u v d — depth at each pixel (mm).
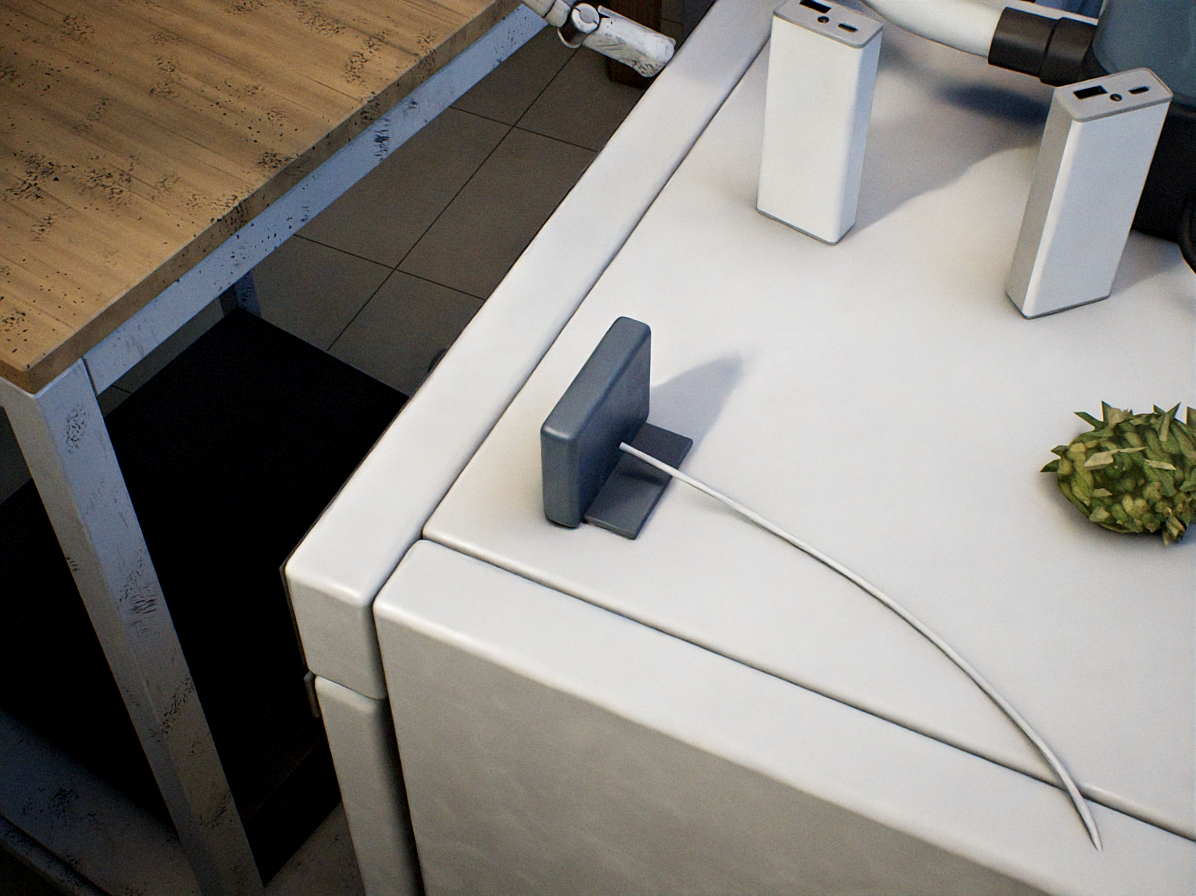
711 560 640
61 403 700
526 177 2094
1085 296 727
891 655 610
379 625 635
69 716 1294
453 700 650
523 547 644
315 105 787
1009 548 643
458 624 620
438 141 2143
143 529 1402
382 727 706
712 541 646
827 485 664
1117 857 556
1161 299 734
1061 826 564
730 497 660
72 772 1363
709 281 743
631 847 670
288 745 1263
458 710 654
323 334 1911
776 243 760
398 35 824
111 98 791
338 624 649
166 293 729
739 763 586
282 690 1295
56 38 823
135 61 810
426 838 758
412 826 782
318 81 799
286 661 1313
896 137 810
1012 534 647
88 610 822
